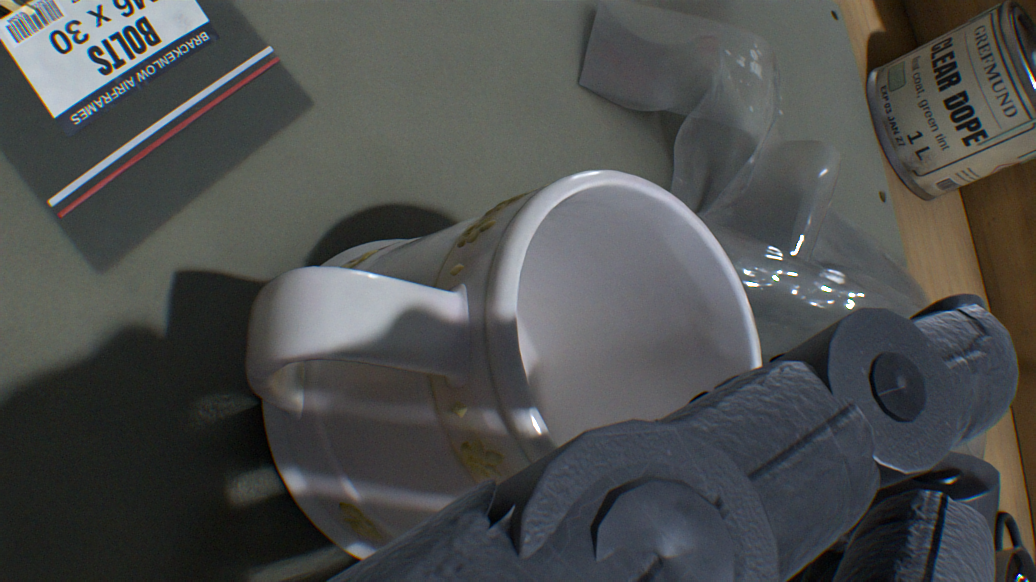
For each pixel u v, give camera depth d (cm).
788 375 7.5
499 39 32.5
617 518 5.5
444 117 29.0
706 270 20.3
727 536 5.7
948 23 66.1
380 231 25.4
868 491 7.0
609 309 23.0
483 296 15.5
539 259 23.1
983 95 49.0
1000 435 51.4
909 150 53.2
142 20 21.6
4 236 17.5
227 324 20.8
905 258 49.6
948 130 51.1
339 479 18.6
